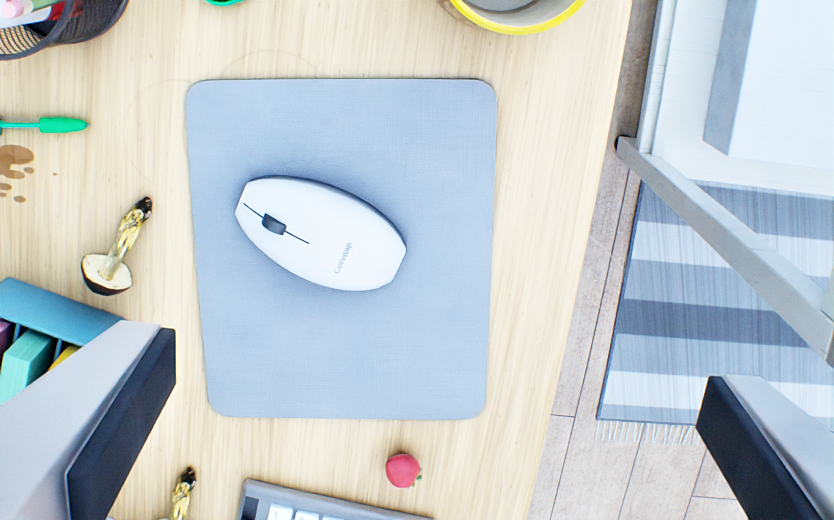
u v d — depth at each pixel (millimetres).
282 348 564
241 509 598
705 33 1062
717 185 1283
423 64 506
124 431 81
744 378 102
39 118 516
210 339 562
